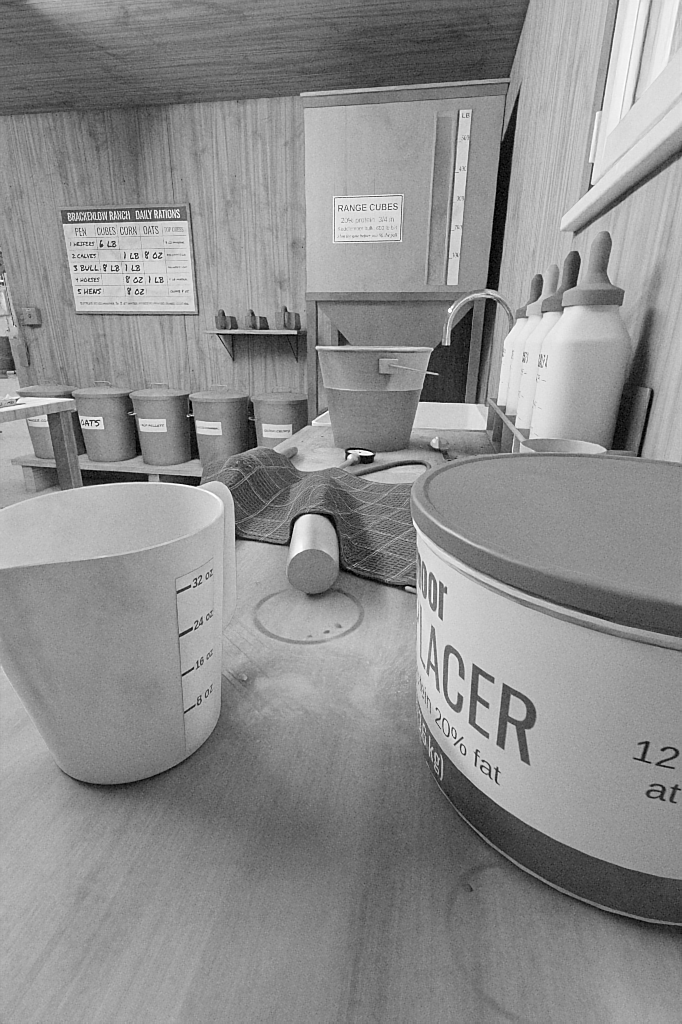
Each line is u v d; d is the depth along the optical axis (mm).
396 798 254
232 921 200
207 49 2435
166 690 247
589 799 185
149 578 220
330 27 2250
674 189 610
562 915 204
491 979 183
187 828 238
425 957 189
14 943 192
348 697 325
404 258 2424
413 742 290
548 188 1385
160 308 3420
